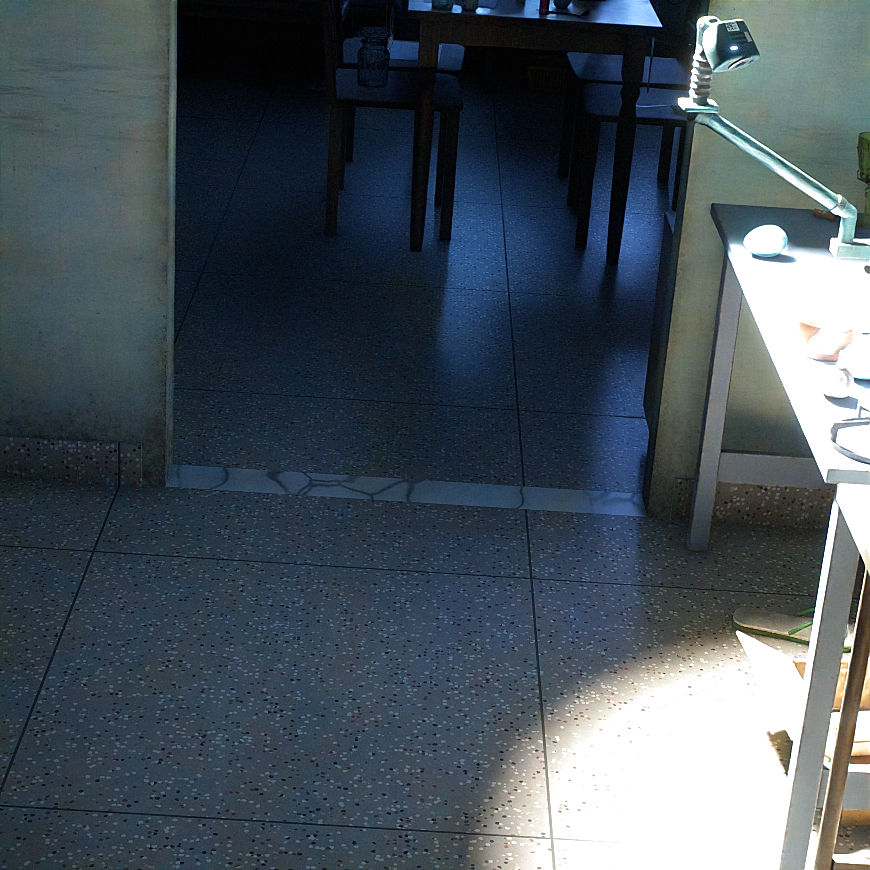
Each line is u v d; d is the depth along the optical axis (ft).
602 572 12.852
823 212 12.302
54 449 13.507
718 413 12.827
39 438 13.477
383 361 16.216
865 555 7.790
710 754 10.845
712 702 11.377
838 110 12.508
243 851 9.710
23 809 9.919
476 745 10.770
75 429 13.474
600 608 12.377
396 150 22.647
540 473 14.287
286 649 11.622
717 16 12.268
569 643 11.923
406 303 17.624
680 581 12.806
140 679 11.188
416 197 18.829
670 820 10.215
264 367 15.906
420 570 12.703
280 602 12.167
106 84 12.484
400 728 10.882
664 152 21.961
